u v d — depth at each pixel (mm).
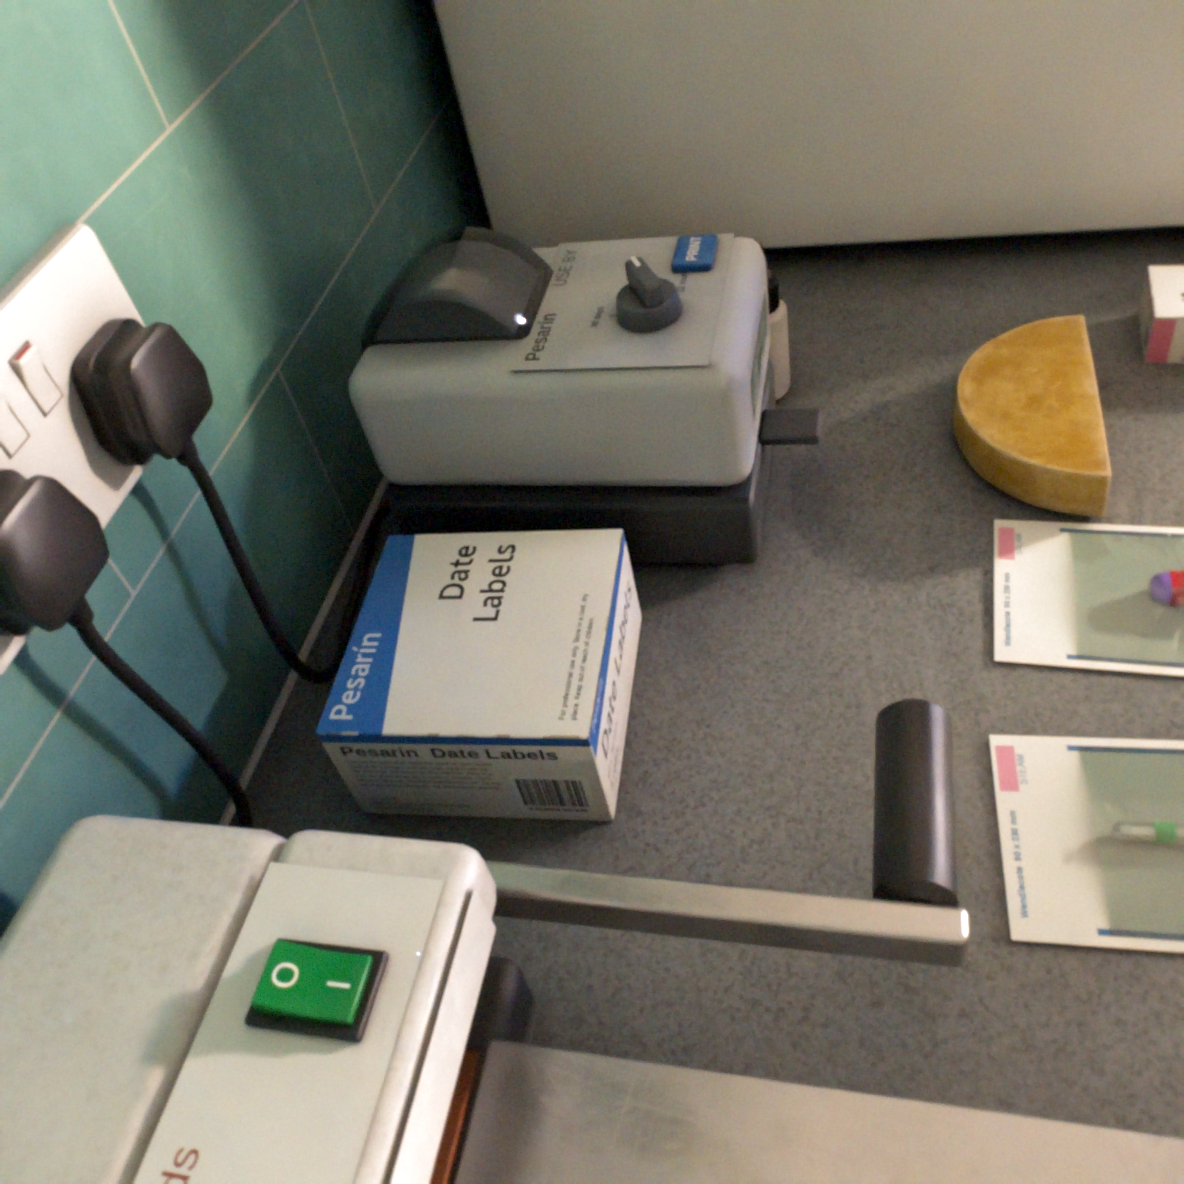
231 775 454
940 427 596
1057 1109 356
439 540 509
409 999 286
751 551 532
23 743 377
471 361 496
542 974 418
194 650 471
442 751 437
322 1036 282
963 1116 313
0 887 368
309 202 557
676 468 501
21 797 377
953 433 591
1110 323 633
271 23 519
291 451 545
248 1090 276
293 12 539
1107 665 469
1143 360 605
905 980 393
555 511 537
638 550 546
